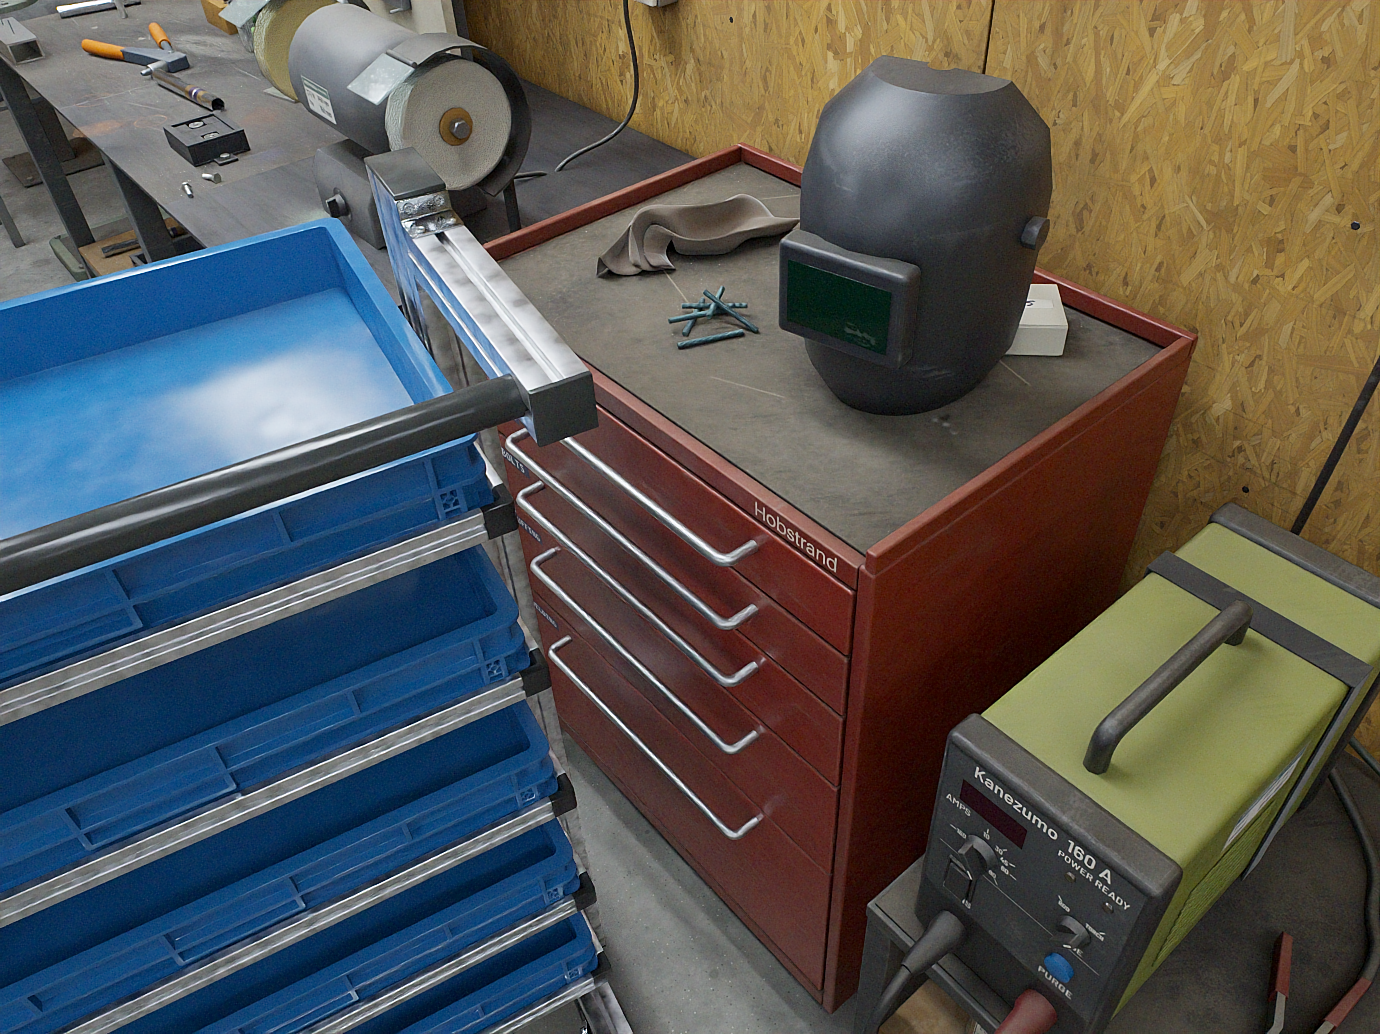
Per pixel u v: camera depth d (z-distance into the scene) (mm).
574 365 639
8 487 822
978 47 1133
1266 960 936
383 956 1042
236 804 813
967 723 792
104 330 949
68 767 849
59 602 667
